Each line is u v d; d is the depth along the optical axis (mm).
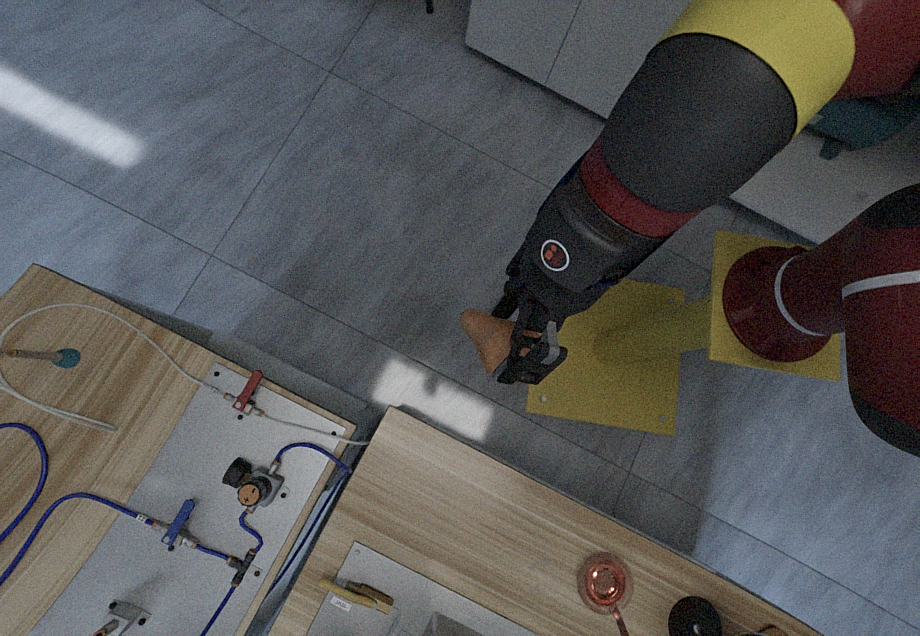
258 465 730
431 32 1775
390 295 1606
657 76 273
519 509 782
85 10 1657
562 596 768
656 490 1591
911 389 503
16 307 739
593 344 1627
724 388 1669
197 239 1573
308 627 725
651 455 1607
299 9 1738
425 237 1650
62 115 1594
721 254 890
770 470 1639
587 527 788
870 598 1605
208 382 741
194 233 1575
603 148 310
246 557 697
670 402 1630
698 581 792
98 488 710
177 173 1601
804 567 1599
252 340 1540
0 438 710
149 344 747
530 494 788
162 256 1554
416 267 1630
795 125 265
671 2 1223
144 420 730
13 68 1603
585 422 1603
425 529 763
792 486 1638
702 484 1609
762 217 1789
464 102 1744
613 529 792
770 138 264
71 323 741
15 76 1600
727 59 248
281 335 1551
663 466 1606
